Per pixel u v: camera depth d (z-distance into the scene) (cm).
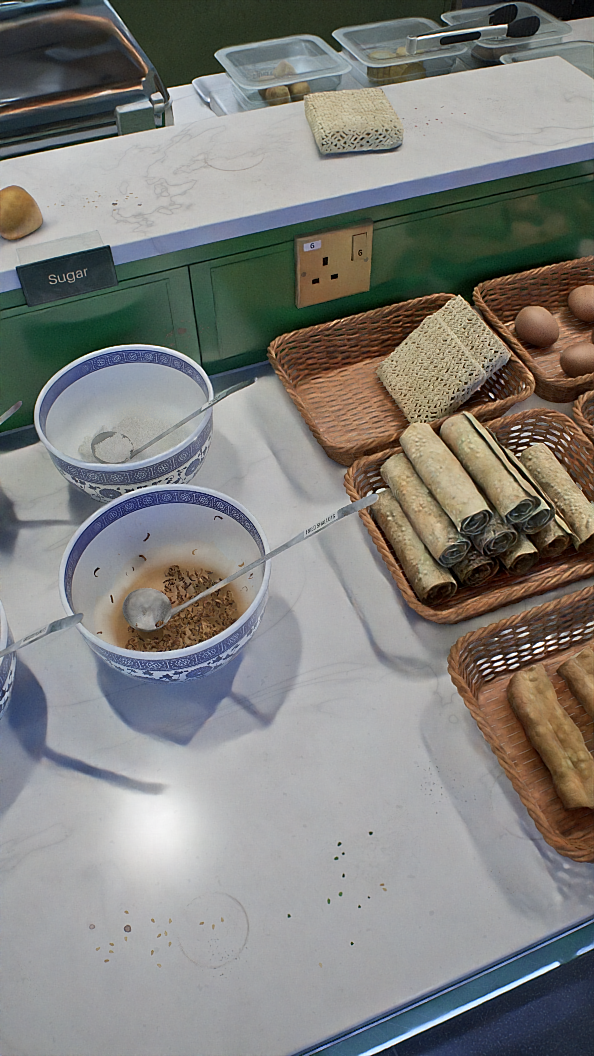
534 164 87.8
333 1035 53.2
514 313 99.2
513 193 91.0
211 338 90.4
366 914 57.9
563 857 60.1
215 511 71.5
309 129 90.9
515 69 100.7
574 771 61.7
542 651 69.7
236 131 90.9
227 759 65.4
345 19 246.3
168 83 241.3
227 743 66.3
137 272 80.9
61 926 57.6
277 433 88.6
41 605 75.0
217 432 88.8
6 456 87.1
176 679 64.0
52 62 101.5
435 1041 121.5
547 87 97.3
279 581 76.3
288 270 87.5
